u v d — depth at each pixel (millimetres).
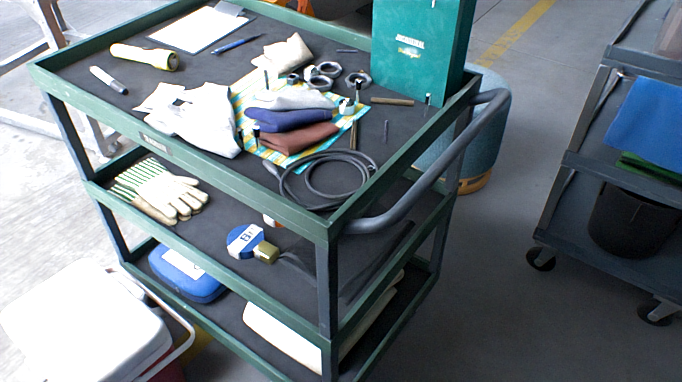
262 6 1381
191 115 1031
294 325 1078
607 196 1573
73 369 1224
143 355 1285
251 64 1210
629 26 1371
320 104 1042
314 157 955
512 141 2395
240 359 1608
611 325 1702
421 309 1739
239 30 1330
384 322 1472
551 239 1682
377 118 1058
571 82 2756
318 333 1035
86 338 1281
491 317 1719
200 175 947
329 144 993
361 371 1330
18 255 1905
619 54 1248
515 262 1885
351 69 1196
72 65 1200
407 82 1096
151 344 1291
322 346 1054
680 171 1257
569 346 1646
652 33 1360
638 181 1399
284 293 1145
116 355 1248
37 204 2092
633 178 1402
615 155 1508
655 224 1512
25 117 2322
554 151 2343
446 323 1701
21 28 3161
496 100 1000
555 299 1772
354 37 1254
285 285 1161
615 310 1743
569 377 1572
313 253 1225
